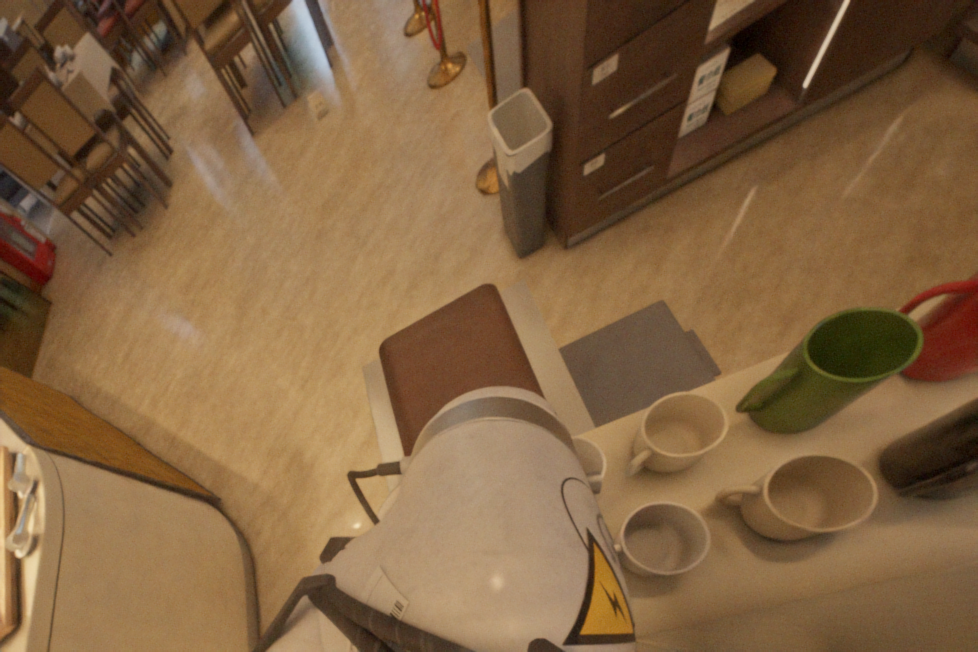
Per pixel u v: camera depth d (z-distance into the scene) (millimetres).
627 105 1093
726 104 1313
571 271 1530
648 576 357
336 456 1782
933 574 271
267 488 1913
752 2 1016
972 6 1078
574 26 989
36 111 2608
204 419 2280
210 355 2432
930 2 1068
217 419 2228
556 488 73
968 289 276
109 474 1406
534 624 53
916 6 1068
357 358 1892
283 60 2892
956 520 304
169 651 1246
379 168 2220
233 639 1515
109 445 1891
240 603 1613
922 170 1137
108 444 1906
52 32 2991
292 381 2046
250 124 3060
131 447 2197
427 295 1811
